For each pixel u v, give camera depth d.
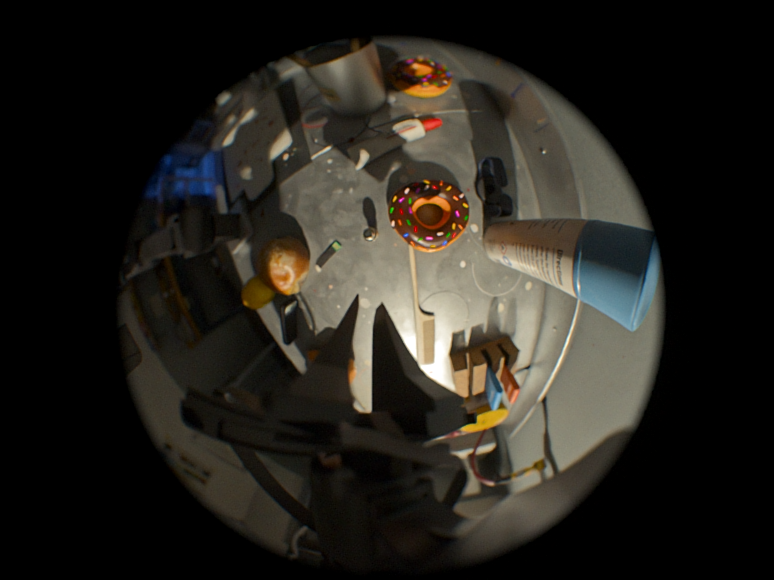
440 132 0.115
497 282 0.207
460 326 0.249
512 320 0.232
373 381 0.098
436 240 0.160
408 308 0.244
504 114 0.067
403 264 0.213
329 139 0.129
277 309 0.276
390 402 0.079
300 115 0.095
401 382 0.075
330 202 0.180
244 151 0.108
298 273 0.198
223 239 0.154
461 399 0.064
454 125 0.105
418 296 0.233
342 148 0.138
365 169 0.155
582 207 0.063
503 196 0.119
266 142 0.109
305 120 0.104
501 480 0.167
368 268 0.221
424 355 0.276
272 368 1.478
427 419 0.054
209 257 0.945
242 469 0.427
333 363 0.058
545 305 0.201
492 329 0.245
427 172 0.150
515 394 0.176
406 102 0.091
